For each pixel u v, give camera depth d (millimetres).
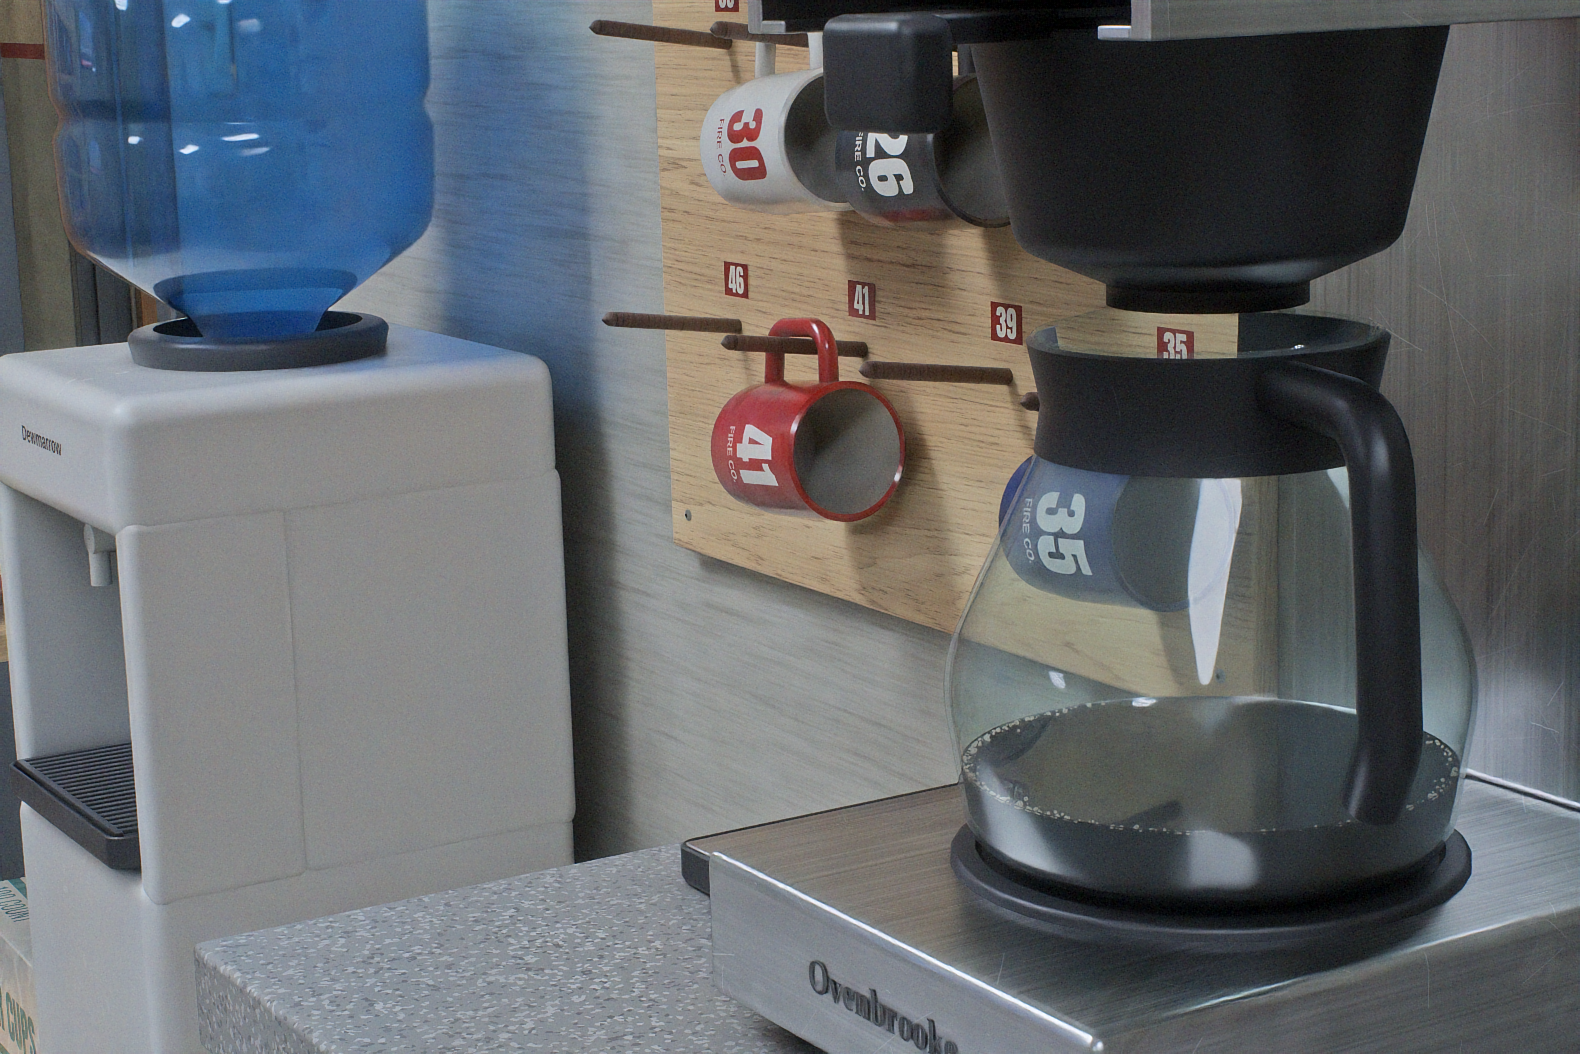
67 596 2192
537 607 2085
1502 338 957
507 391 2046
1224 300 858
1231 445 845
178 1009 1989
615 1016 973
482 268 2225
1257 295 860
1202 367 838
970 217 1517
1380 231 847
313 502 1983
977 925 866
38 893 2194
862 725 1835
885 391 1729
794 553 1844
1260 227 825
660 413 2011
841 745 1860
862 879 911
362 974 1021
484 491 2049
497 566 2063
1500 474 966
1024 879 897
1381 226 846
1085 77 821
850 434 1745
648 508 2044
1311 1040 815
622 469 2070
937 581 1707
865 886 905
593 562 2129
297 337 2030
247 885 2002
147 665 1938
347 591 2005
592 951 1037
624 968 1019
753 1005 934
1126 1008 795
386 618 2024
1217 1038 796
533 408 2059
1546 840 929
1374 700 789
